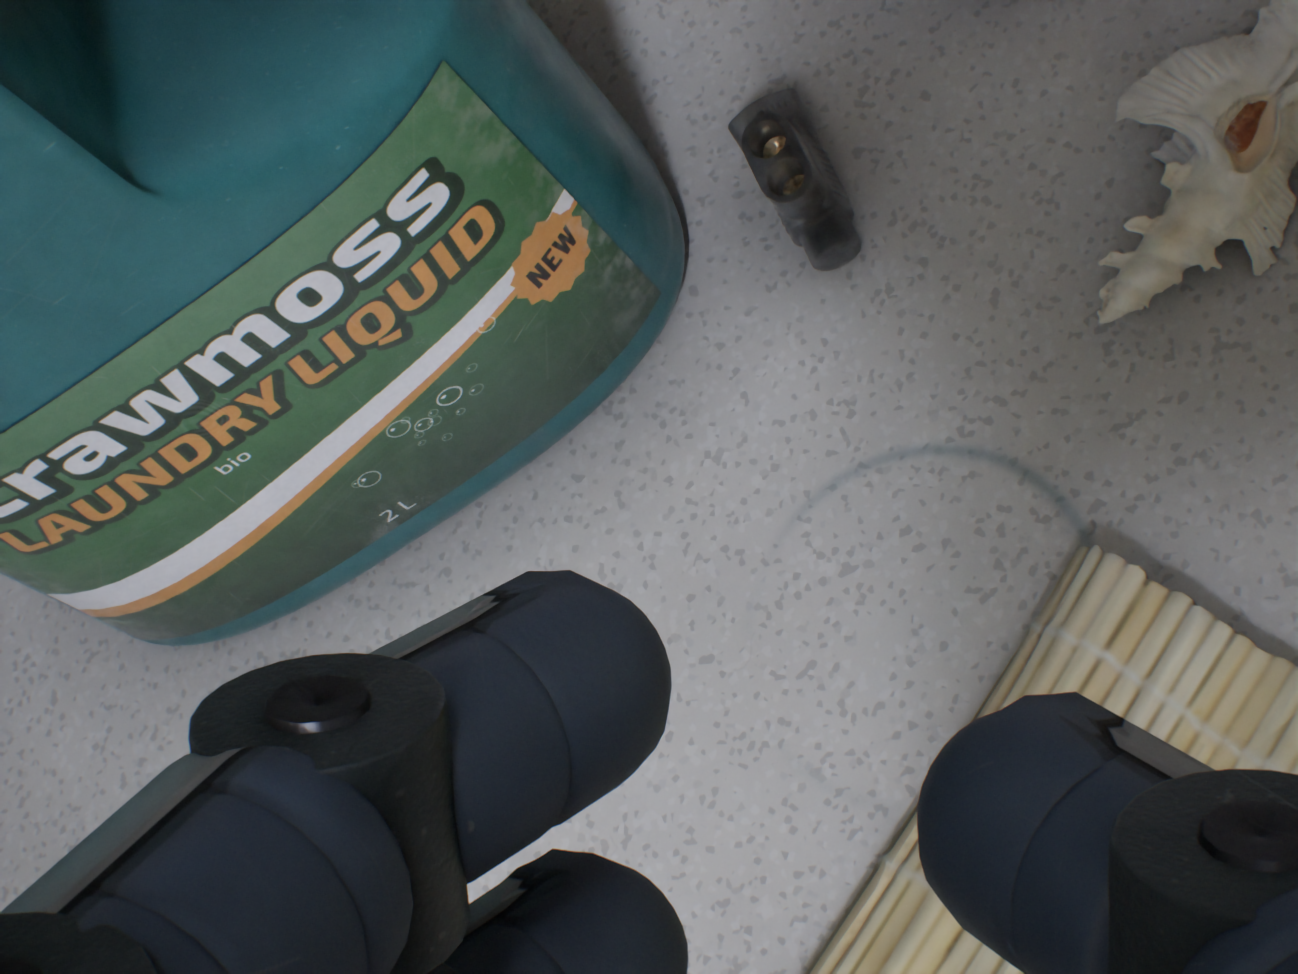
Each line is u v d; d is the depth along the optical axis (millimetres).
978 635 396
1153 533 389
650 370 449
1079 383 406
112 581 428
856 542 414
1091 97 428
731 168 460
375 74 353
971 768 119
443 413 420
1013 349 415
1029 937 113
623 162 424
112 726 476
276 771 100
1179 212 393
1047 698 124
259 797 99
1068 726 119
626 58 484
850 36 459
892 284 432
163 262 353
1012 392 412
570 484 447
